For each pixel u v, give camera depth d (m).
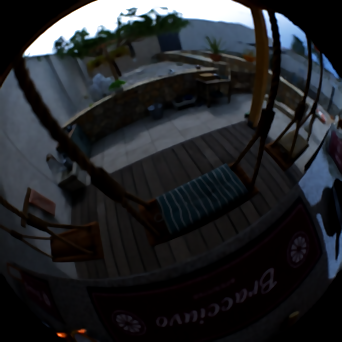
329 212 0.116
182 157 1.559
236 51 4.615
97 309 0.127
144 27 1.672
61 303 0.105
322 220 0.124
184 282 0.169
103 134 2.290
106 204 1.387
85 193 1.562
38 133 1.034
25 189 0.684
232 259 0.175
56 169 1.388
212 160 1.445
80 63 2.604
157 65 3.334
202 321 0.104
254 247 0.175
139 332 0.091
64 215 1.253
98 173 0.222
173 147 1.696
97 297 0.151
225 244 0.199
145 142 1.877
